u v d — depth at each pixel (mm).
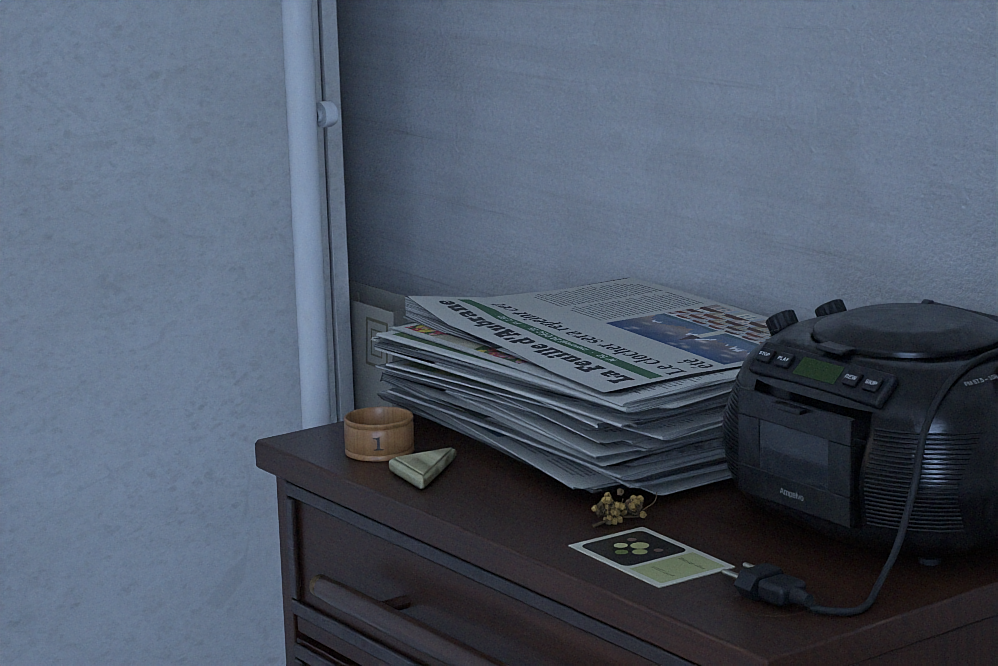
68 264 2096
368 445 1775
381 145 2450
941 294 1809
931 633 1448
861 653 1412
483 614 1639
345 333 2290
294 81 1981
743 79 1959
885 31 1812
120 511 2177
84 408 2133
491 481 1721
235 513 2255
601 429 1685
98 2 2066
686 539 1579
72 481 2140
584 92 2144
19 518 2113
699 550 1556
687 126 2030
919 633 1441
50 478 2125
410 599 1719
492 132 2277
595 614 1498
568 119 2171
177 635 2241
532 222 2247
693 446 1691
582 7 2125
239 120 2176
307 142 1995
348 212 2529
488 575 1614
